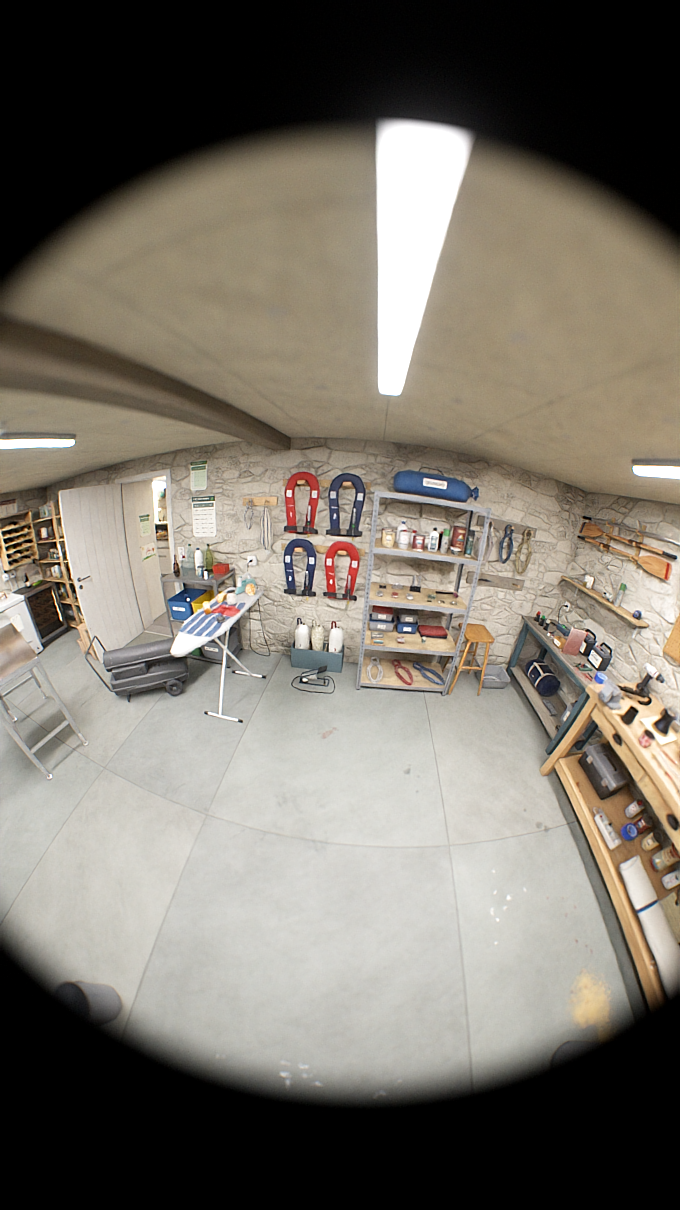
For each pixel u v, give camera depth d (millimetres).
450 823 1381
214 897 798
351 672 2844
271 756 1784
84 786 1056
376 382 841
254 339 492
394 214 106
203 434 1623
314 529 2348
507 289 234
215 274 215
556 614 2636
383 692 2594
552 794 1482
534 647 2830
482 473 2106
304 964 577
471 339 442
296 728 2075
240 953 563
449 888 978
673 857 502
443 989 457
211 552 2540
